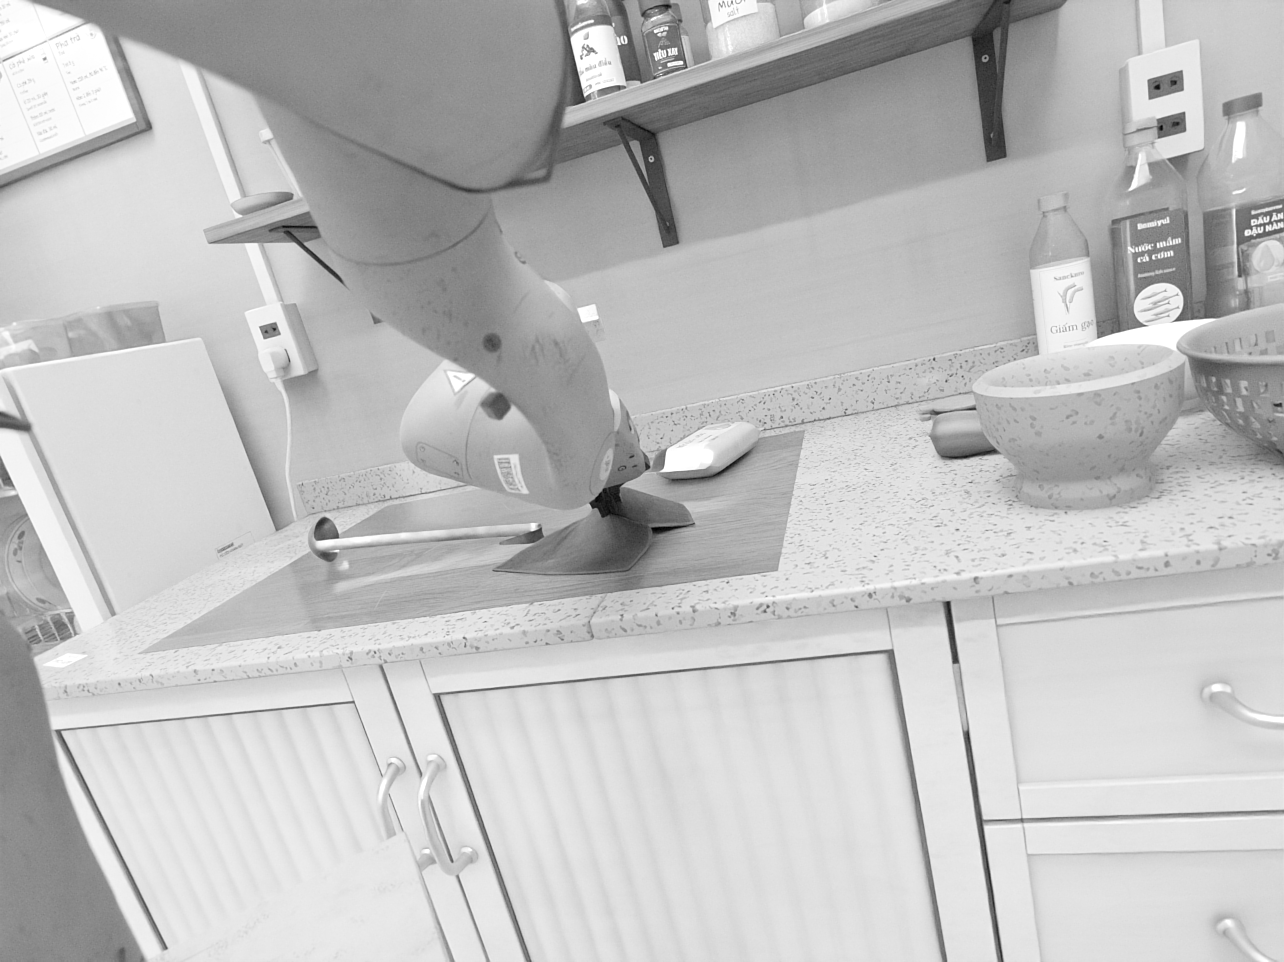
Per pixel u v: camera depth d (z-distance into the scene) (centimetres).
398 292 37.1
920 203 102.8
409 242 35.1
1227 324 68.3
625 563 73.4
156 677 77.1
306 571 100.6
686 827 71.8
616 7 95.7
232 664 74.2
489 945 82.0
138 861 93.1
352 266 36.5
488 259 38.7
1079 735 60.0
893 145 101.4
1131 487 59.2
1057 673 59.0
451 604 74.8
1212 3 89.3
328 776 80.9
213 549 125.6
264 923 52.9
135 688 78.3
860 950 71.4
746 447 101.5
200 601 99.2
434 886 81.2
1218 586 53.7
